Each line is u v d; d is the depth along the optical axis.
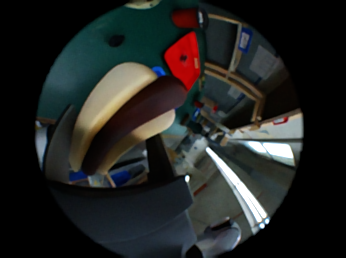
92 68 0.073
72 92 0.062
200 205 2.397
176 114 0.597
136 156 2.025
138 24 0.053
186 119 0.808
